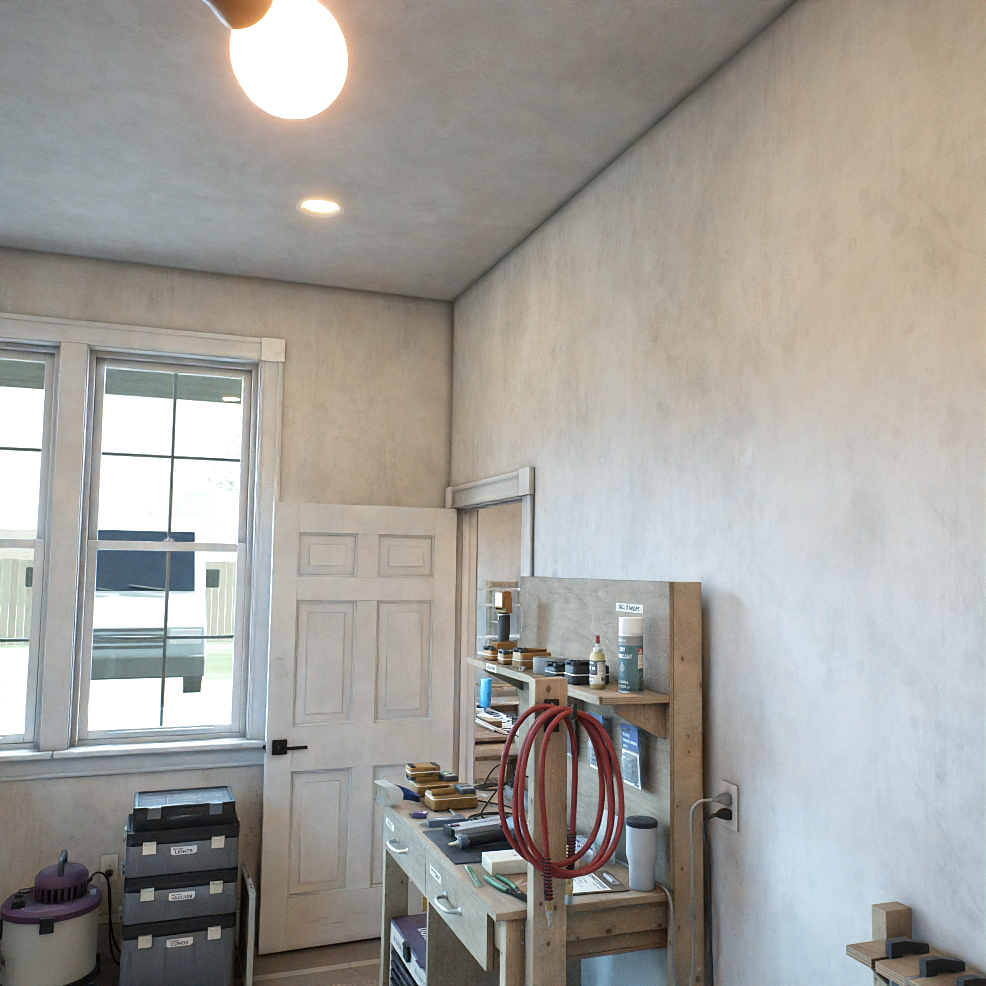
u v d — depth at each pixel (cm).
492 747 484.3
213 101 277.2
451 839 278.3
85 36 244.6
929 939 176.3
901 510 186.7
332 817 425.2
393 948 328.8
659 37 240.8
